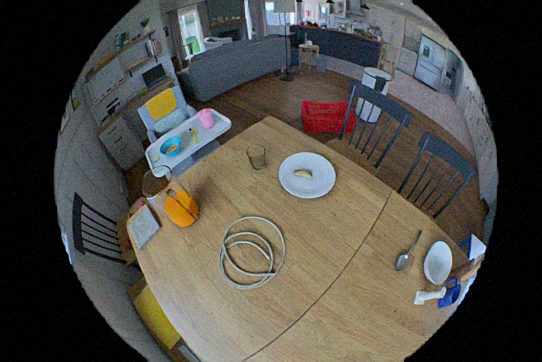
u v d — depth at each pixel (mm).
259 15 4340
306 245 489
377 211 533
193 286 417
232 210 573
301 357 279
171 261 462
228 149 755
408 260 412
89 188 791
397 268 402
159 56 1609
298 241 498
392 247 450
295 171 632
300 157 681
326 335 318
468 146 1787
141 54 1371
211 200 600
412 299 326
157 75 1698
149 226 527
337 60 3826
